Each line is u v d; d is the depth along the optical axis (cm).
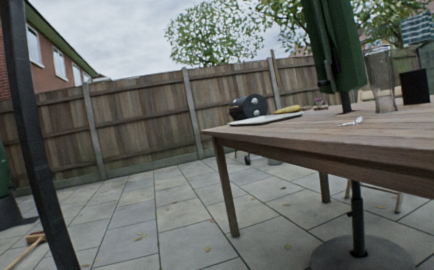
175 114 447.4
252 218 169.8
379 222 123.9
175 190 278.0
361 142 34.7
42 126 381.1
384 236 109.9
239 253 127.6
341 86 87.1
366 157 33.7
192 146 456.6
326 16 83.5
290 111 148.7
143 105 431.5
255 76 492.2
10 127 364.6
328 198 167.2
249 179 269.8
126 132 423.3
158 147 435.4
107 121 413.3
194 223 178.9
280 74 508.7
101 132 410.9
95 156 407.9
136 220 201.7
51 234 42.2
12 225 217.9
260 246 130.7
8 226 212.9
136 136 428.3
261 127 95.0
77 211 248.0
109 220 209.6
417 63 647.4
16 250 161.3
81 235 181.3
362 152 34.4
